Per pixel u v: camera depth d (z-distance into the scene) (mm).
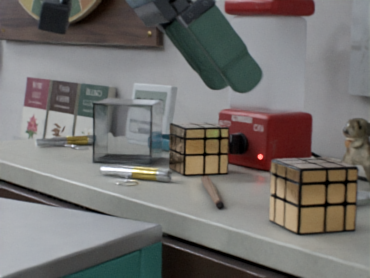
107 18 1561
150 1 662
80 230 733
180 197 863
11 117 1921
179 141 999
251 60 677
